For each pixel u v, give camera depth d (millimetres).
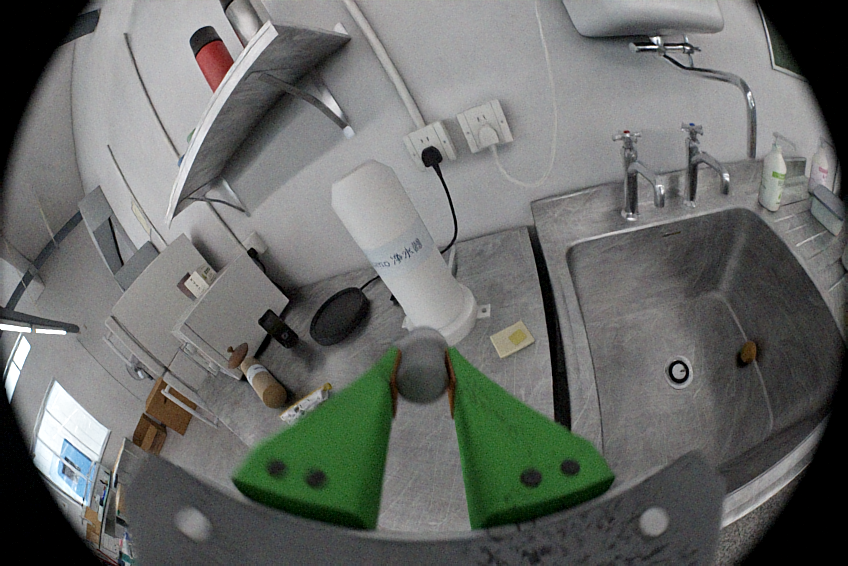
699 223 286
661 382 336
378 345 465
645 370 380
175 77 336
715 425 176
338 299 645
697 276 356
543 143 411
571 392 241
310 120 466
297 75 359
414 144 445
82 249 1331
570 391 243
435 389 81
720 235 270
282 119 467
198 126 262
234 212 726
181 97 396
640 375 381
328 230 698
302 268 856
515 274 438
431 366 82
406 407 334
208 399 610
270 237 776
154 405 1694
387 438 65
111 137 470
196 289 586
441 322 373
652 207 366
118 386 1688
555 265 405
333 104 431
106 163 626
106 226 1052
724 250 281
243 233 796
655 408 308
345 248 736
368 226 276
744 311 228
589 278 465
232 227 786
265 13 198
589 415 209
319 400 385
